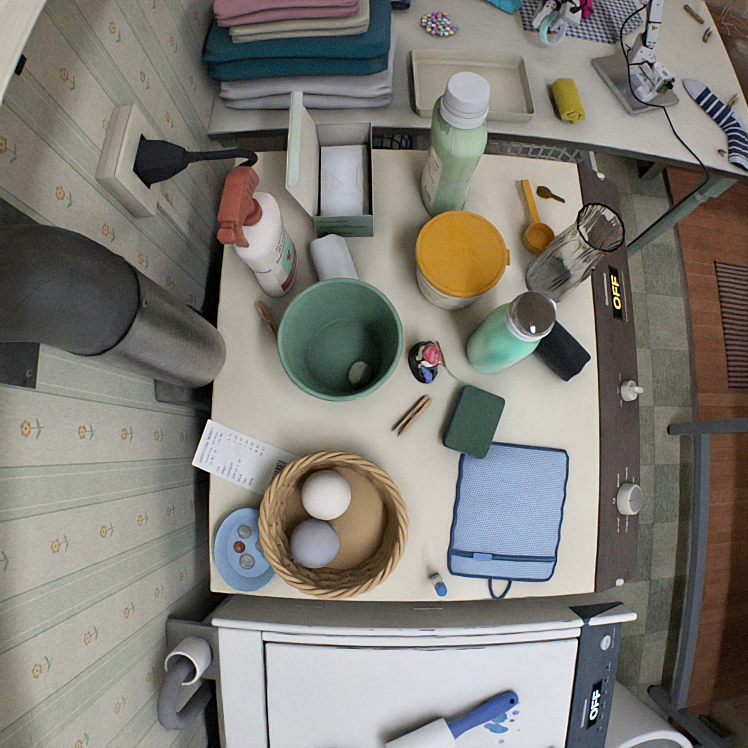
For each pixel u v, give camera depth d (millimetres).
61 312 327
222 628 664
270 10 613
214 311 976
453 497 682
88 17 403
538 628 659
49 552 427
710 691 1521
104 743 465
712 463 1630
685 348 1680
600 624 675
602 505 679
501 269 611
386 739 638
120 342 407
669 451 1637
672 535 1601
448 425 689
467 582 668
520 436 691
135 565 621
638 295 1703
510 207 731
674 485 1622
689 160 833
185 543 815
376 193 734
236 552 670
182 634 699
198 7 696
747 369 1661
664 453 1636
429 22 856
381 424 694
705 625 1557
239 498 683
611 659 691
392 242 724
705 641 1549
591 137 834
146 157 526
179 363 551
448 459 688
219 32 685
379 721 642
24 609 373
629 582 1584
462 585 668
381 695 647
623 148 835
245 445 691
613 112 843
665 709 1377
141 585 633
